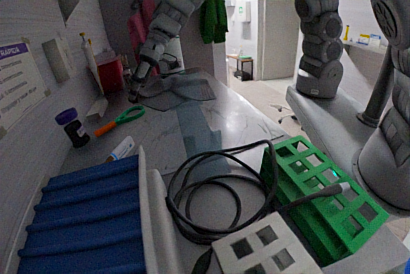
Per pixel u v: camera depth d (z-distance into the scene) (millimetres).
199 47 1229
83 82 512
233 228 172
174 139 328
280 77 3149
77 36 491
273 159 183
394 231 701
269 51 2741
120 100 545
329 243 125
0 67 159
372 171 214
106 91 606
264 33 2516
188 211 200
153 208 160
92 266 84
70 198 126
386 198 188
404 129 161
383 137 221
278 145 206
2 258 98
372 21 918
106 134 373
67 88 394
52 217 113
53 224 103
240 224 185
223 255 111
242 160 272
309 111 452
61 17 370
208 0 917
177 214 187
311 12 362
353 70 1274
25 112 218
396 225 726
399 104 178
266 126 337
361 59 1156
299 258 100
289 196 177
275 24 2467
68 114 285
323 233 135
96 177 149
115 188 136
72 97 418
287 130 1756
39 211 116
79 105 456
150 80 694
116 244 99
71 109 305
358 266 116
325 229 138
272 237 143
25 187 183
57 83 344
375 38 930
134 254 94
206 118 382
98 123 425
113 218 117
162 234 137
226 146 298
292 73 3188
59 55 312
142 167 154
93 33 677
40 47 274
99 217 113
